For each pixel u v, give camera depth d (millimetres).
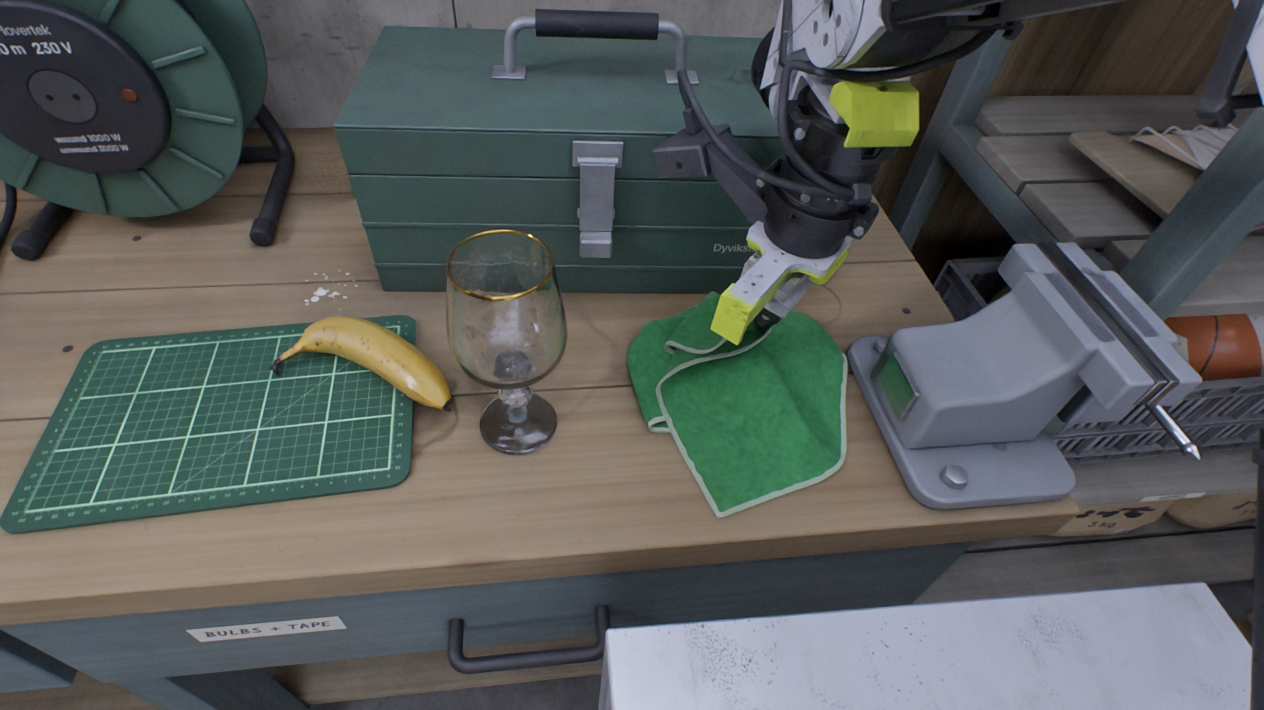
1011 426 482
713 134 420
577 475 481
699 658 365
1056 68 940
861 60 324
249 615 473
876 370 531
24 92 514
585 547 443
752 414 515
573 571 460
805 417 525
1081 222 684
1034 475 483
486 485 472
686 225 562
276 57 736
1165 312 600
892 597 598
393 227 551
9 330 551
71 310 570
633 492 473
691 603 553
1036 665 371
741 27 768
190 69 532
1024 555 1272
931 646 375
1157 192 678
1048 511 479
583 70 562
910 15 265
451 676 974
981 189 804
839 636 376
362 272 622
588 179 510
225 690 720
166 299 585
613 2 732
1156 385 403
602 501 467
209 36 613
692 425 512
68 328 556
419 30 602
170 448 476
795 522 463
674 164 453
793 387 534
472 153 502
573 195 535
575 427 510
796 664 365
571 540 446
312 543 436
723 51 602
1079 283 463
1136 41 922
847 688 358
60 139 545
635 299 614
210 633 488
